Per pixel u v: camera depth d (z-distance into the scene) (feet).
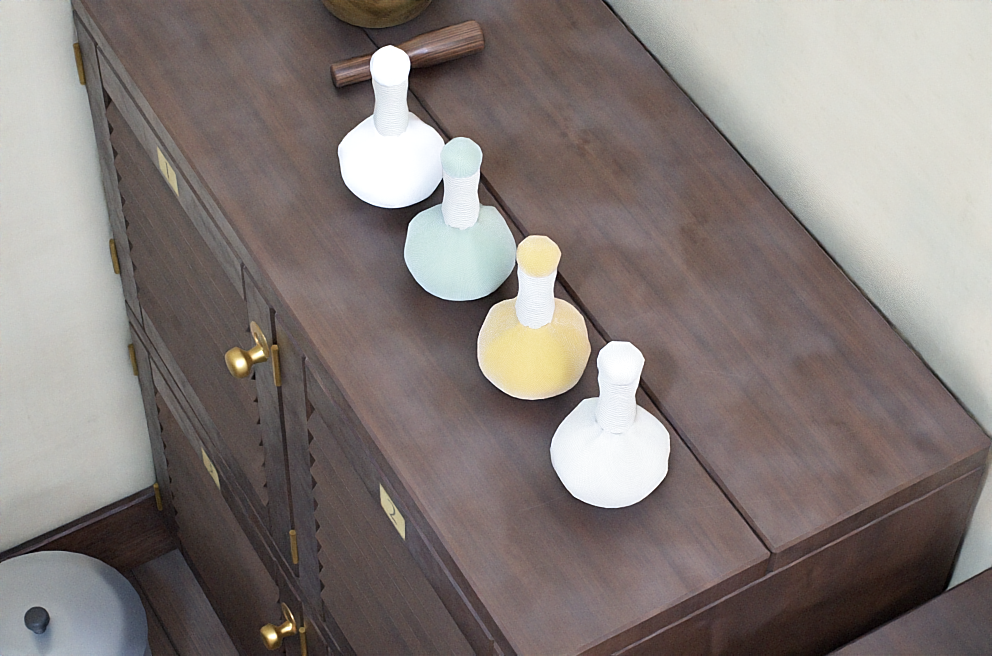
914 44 5.222
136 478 8.605
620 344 5.018
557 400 5.536
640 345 5.654
